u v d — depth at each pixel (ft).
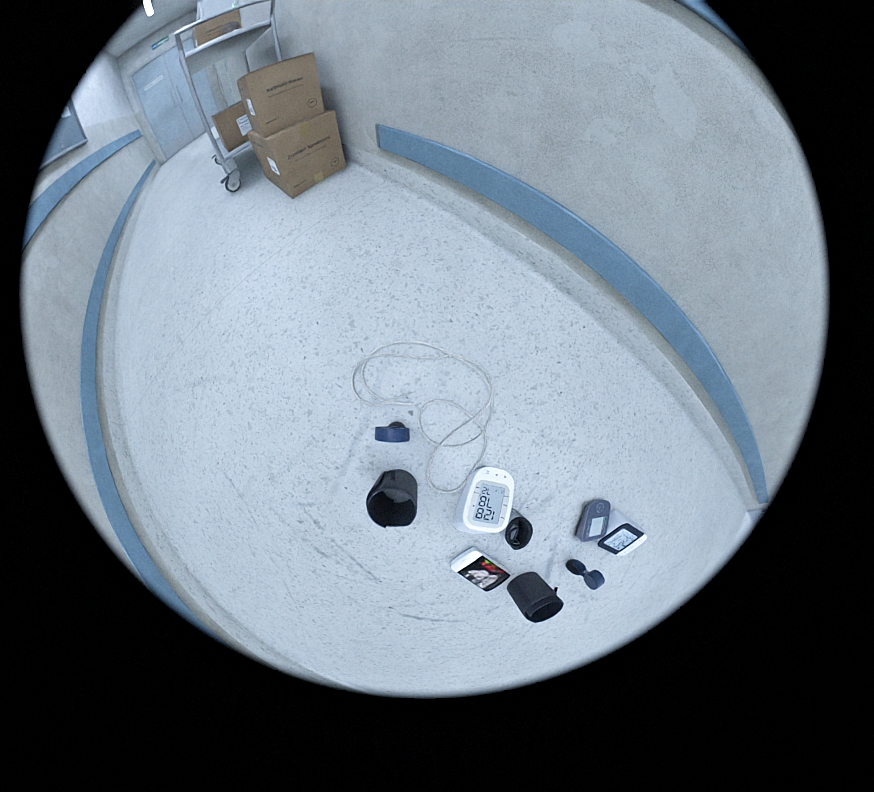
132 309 1.744
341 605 0.540
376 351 1.780
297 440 1.378
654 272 1.185
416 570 0.861
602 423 1.444
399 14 0.974
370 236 2.406
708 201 0.571
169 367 1.471
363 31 1.262
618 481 1.119
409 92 1.673
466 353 1.801
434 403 1.598
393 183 2.878
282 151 2.191
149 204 3.552
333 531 1.011
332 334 1.844
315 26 1.362
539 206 1.651
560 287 2.070
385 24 1.114
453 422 1.526
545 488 1.212
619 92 0.651
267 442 1.328
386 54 1.417
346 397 1.591
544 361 1.764
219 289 2.020
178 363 1.520
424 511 1.164
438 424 1.518
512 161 1.589
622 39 0.362
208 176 3.626
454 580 0.795
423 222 2.531
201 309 1.876
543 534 0.980
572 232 1.568
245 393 1.508
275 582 0.547
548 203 1.570
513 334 1.889
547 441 1.419
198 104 1.430
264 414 1.444
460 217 2.489
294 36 1.616
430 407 1.582
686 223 0.789
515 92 1.132
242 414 1.410
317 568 0.770
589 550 0.771
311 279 2.114
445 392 1.642
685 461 0.978
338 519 1.077
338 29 1.325
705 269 0.780
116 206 1.987
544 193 1.584
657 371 1.525
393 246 2.339
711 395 0.902
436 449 1.390
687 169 0.602
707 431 0.977
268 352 1.720
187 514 0.659
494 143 1.578
